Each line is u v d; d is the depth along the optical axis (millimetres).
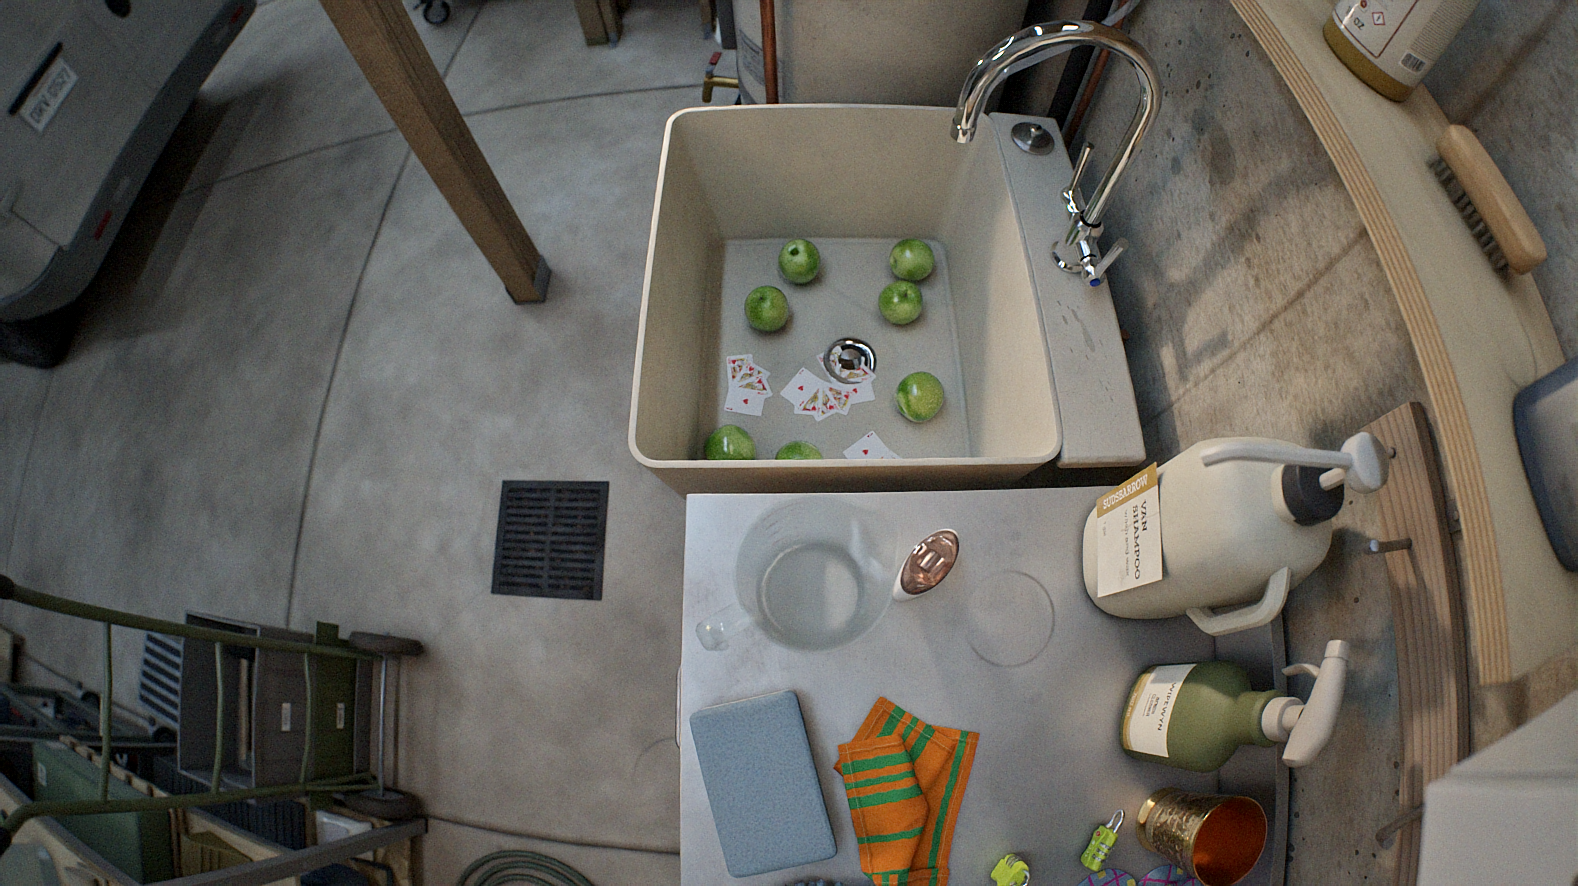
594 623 1463
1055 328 734
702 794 535
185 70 1718
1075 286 754
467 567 1517
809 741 530
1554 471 142
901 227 1123
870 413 1036
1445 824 99
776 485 774
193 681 1029
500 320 1768
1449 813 99
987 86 511
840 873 503
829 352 1075
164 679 1176
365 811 1118
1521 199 199
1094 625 574
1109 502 543
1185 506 413
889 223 1114
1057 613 581
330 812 1169
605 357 1708
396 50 922
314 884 942
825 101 979
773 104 879
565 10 2338
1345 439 408
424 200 1966
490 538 1542
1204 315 629
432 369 1722
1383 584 351
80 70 1169
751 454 959
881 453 1010
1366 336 376
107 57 1281
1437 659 268
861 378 1056
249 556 1533
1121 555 504
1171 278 695
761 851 470
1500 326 189
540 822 1291
